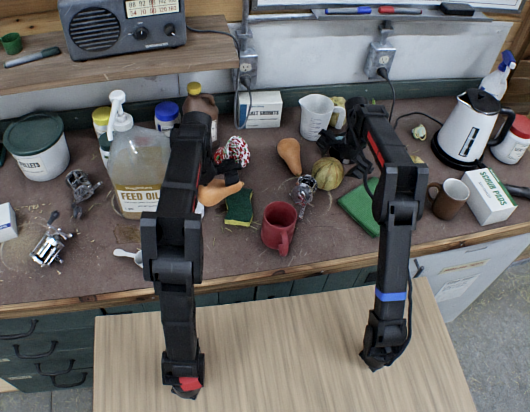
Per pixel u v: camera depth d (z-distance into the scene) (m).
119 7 0.883
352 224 1.135
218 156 1.206
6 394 1.591
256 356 0.908
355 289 1.021
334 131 1.366
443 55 1.390
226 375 0.878
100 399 0.828
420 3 1.202
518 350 1.800
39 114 1.169
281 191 1.197
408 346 0.930
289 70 1.330
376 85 1.426
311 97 1.300
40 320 1.043
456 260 1.278
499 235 1.148
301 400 0.849
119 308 1.064
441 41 1.341
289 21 1.189
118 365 0.877
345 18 1.131
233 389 0.859
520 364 1.756
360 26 1.246
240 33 1.172
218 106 1.369
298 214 1.149
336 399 0.852
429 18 1.173
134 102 1.302
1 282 0.973
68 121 1.287
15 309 0.932
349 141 1.038
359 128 0.946
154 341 0.918
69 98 1.240
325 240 1.099
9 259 1.015
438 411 0.833
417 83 1.453
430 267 1.270
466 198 1.086
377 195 0.801
